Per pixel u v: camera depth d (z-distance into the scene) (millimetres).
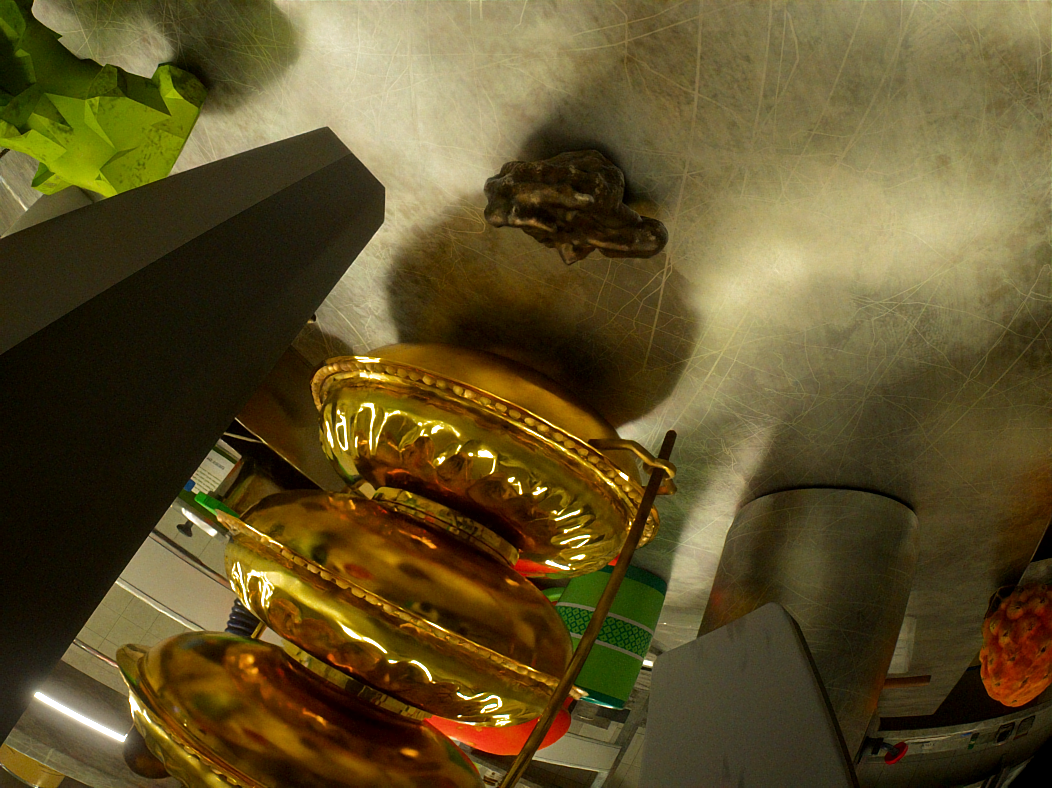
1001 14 77
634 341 210
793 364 177
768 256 155
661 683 61
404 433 202
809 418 191
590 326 216
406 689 146
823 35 107
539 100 160
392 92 183
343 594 157
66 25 247
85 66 192
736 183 146
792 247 149
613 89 146
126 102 193
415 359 218
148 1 207
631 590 372
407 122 189
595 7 133
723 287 172
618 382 232
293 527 178
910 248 127
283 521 182
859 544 184
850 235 136
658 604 373
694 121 140
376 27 168
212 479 794
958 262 119
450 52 163
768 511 226
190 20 203
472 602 158
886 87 106
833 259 143
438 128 185
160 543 553
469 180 194
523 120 167
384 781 122
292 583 162
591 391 246
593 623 152
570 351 233
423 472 200
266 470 372
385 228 234
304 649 161
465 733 431
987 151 97
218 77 219
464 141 183
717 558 318
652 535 216
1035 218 97
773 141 132
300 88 202
